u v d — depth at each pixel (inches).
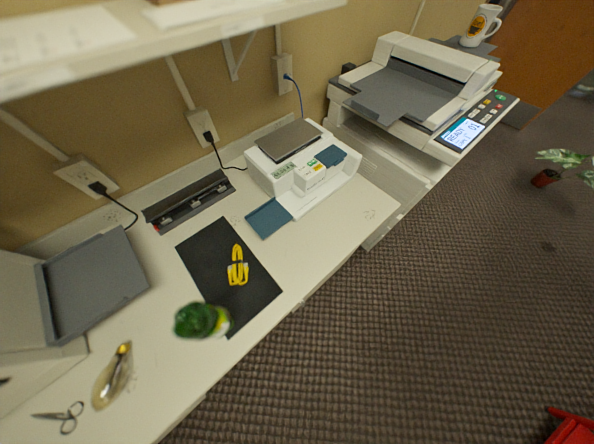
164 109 21.52
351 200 27.57
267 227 23.88
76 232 23.17
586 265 57.66
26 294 16.62
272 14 13.48
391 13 34.62
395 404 41.77
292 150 24.22
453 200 70.05
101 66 9.93
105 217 24.27
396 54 30.45
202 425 40.09
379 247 60.59
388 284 54.78
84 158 19.10
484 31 31.95
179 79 20.23
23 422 15.87
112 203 23.93
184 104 22.49
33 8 12.88
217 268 22.44
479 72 24.85
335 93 33.55
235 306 20.36
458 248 60.43
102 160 20.86
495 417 40.74
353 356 46.15
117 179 23.06
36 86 9.02
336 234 24.77
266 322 19.62
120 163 22.16
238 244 24.01
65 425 15.78
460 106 26.75
